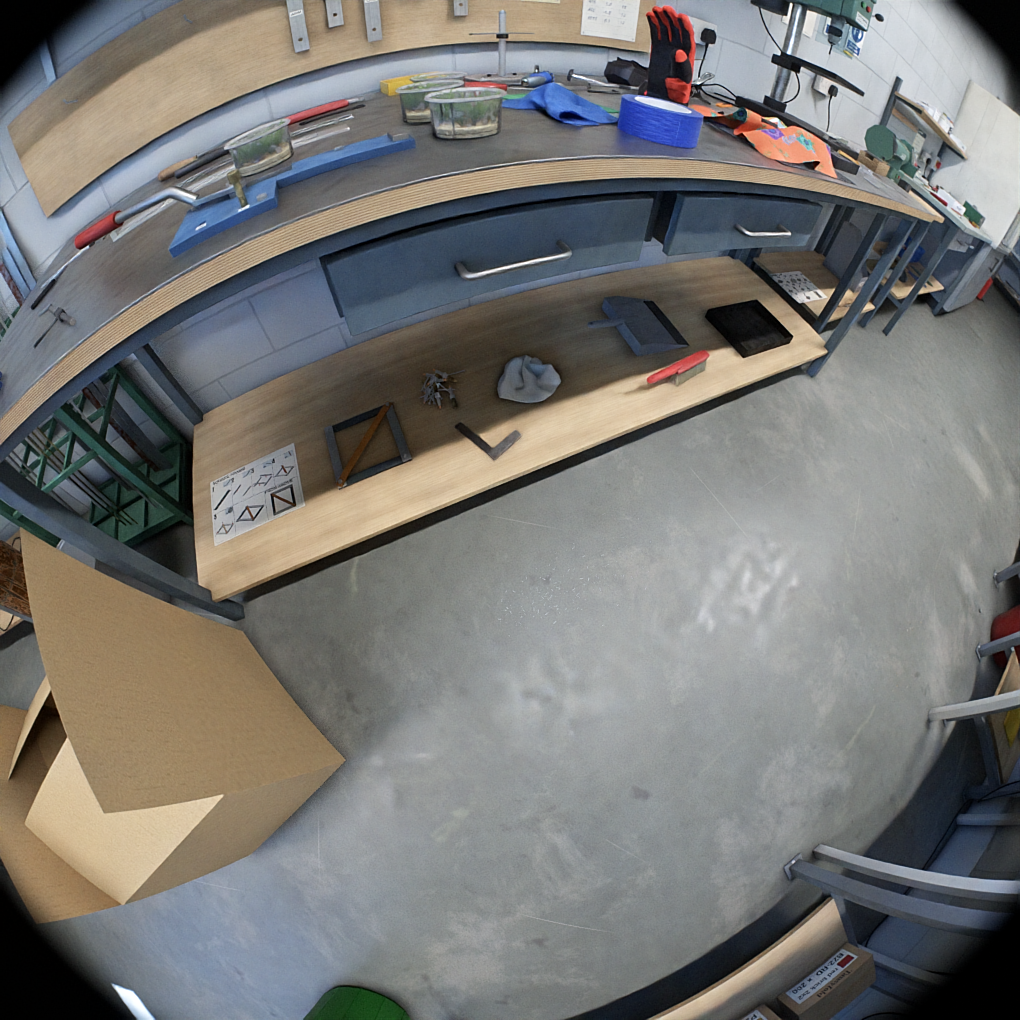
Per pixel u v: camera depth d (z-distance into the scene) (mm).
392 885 677
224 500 967
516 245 463
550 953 590
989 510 1173
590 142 381
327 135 431
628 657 969
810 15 513
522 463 1032
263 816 568
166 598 957
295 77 515
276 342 1112
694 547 1105
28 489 326
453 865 717
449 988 518
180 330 880
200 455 1033
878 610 996
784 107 730
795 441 1290
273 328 1066
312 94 572
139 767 276
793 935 424
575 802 802
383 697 910
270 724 680
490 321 1275
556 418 1098
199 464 1019
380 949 571
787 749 829
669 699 917
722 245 593
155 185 483
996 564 1038
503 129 401
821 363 1368
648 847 736
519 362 1124
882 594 1020
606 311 1298
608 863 721
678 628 1001
